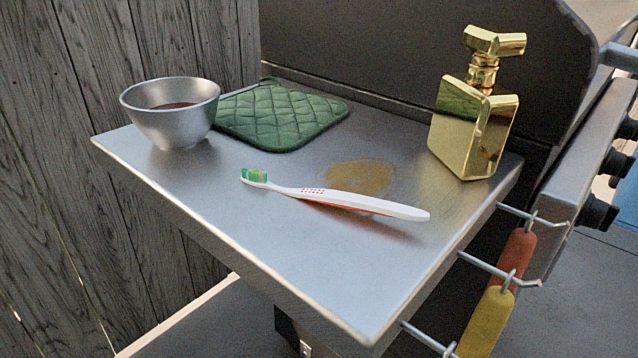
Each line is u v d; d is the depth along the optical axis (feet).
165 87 1.537
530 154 1.456
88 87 2.578
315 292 0.886
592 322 4.281
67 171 2.688
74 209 2.833
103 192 2.954
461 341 1.219
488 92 1.144
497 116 1.138
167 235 3.611
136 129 1.583
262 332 4.098
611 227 5.692
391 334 0.869
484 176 1.266
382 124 1.669
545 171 1.551
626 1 1.854
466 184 1.281
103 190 2.948
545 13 1.243
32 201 2.590
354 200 1.098
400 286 0.906
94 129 2.730
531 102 1.379
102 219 3.037
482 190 1.252
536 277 1.651
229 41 3.292
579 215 1.714
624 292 4.653
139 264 3.501
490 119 1.138
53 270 2.893
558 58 1.270
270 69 2.239
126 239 3.281
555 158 1.686
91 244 3.049
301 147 1.478
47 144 2.524
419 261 0.976
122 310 3.551
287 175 1.307
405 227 1.088
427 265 0.965
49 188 2.641
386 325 0.822
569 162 1.682
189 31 2.976
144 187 1.303
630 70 1.412
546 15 1.243
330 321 0.841
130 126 1.606
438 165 1.382
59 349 3.201
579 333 4.160
